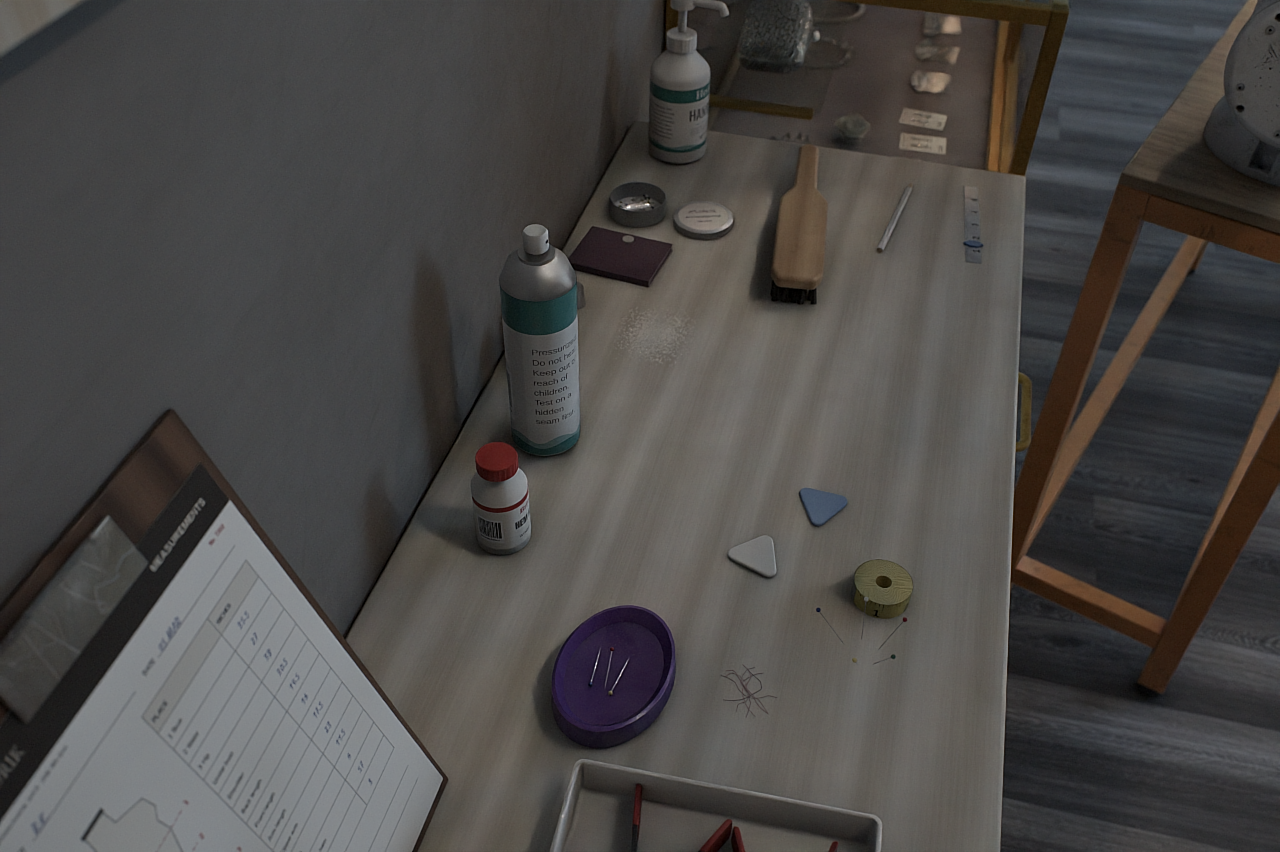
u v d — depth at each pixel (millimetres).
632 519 920
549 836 722
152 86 512
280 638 618
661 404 1021
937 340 1095
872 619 851
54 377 486
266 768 600
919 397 1035
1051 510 2097
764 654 827
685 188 1286
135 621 534
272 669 611
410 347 857
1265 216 1296
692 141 1306
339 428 764
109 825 511
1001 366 1069
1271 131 1157
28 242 456
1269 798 1683
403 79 760
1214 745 1746
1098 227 2787
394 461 868
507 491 849
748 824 727
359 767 667
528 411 935
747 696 800
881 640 838
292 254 661
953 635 842
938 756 769
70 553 507
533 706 791
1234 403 2323
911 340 1094
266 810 598
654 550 897
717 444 985
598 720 765
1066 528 2066
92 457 520
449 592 862
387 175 764
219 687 576
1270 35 1110
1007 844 1623
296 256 666
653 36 1429
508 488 849
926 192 1289
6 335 454
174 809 544
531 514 922
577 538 904
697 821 728
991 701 801
